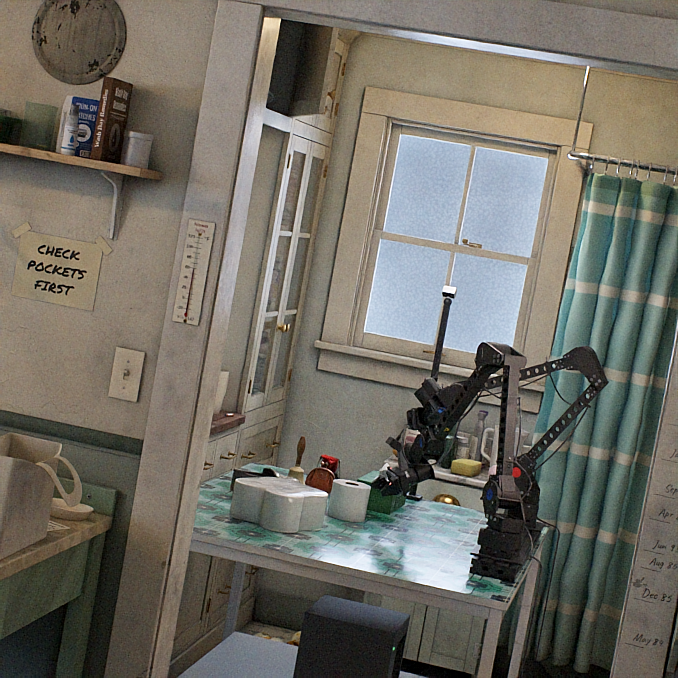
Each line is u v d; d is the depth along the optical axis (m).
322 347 6.193
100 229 3.572
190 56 3.515
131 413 3.573
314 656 4.680
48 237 3.596
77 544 3.386
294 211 5.832
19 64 3.598
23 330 3.619
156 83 3.533
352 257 6.187
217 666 4.871
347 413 6.234
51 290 3.599
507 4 3.349
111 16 3.542
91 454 3.596
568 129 5.999
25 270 3.610
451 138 6.189
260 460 6.049
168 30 3.523
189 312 3.512
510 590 4.032
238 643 5.160
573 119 6.015
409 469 4.626
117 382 3.571
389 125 6.171
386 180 6.247
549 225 6.027
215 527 4.152
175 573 3.621
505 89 6.063
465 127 6.078
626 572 5.207
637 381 5.099
